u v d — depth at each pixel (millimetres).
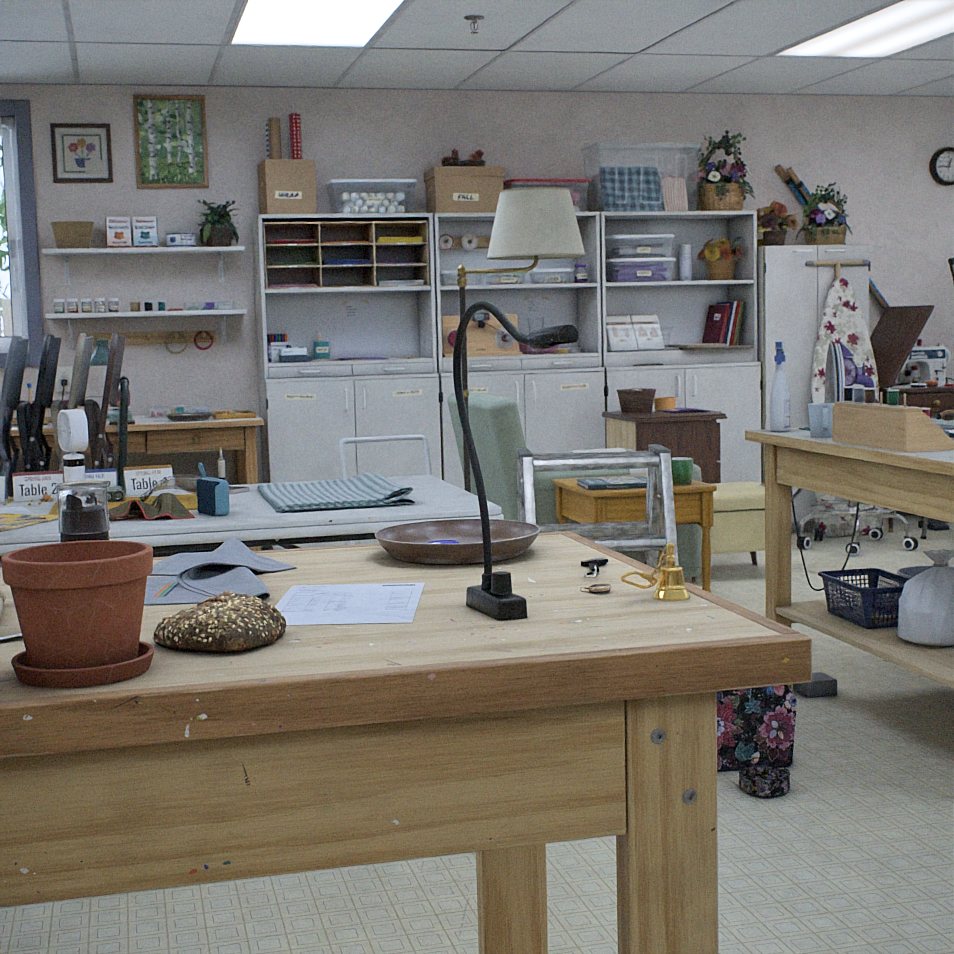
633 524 4258
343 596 1511
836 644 4941
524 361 7047
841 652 4823
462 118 7196
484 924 1873
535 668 1205
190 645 1262
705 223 7549
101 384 6895
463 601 1470
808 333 7335
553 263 7369
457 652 1243
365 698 1171
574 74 6811
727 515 6141
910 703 4173
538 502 5188
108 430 6243
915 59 6644
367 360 6858
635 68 6695
